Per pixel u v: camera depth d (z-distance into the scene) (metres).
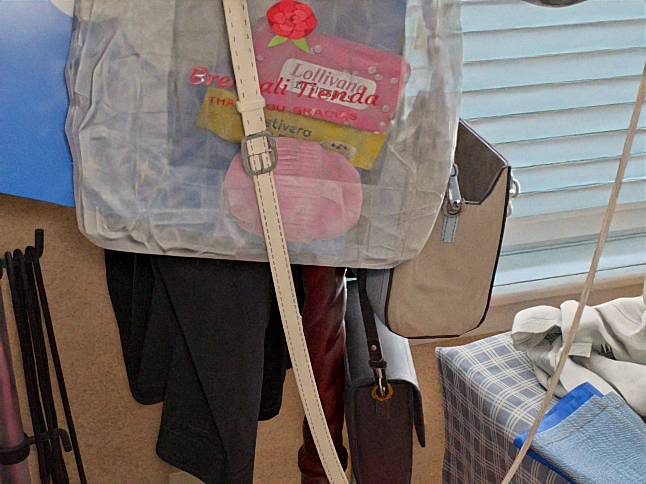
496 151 0.879
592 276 0.830
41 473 1.214
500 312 1.613
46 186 0.698
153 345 0.971
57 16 0.674
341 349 1.026
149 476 1.576
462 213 0.861
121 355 1.467
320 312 0.997
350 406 1.009
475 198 0.921
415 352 1.617
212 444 0.962
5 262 1.113
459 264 0.885
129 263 1.047
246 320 0.875
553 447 1.063
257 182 0.598
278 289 0.635
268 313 0.955
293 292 0.640
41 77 0.680
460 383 1.222
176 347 0.929
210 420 0.954
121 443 1.534
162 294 0.929
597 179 1.625
